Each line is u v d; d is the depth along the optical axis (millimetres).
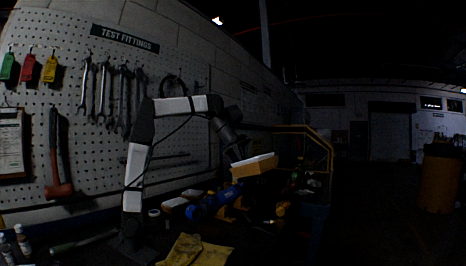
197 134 1120
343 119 7925
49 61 340
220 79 1344
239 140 563
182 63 969
